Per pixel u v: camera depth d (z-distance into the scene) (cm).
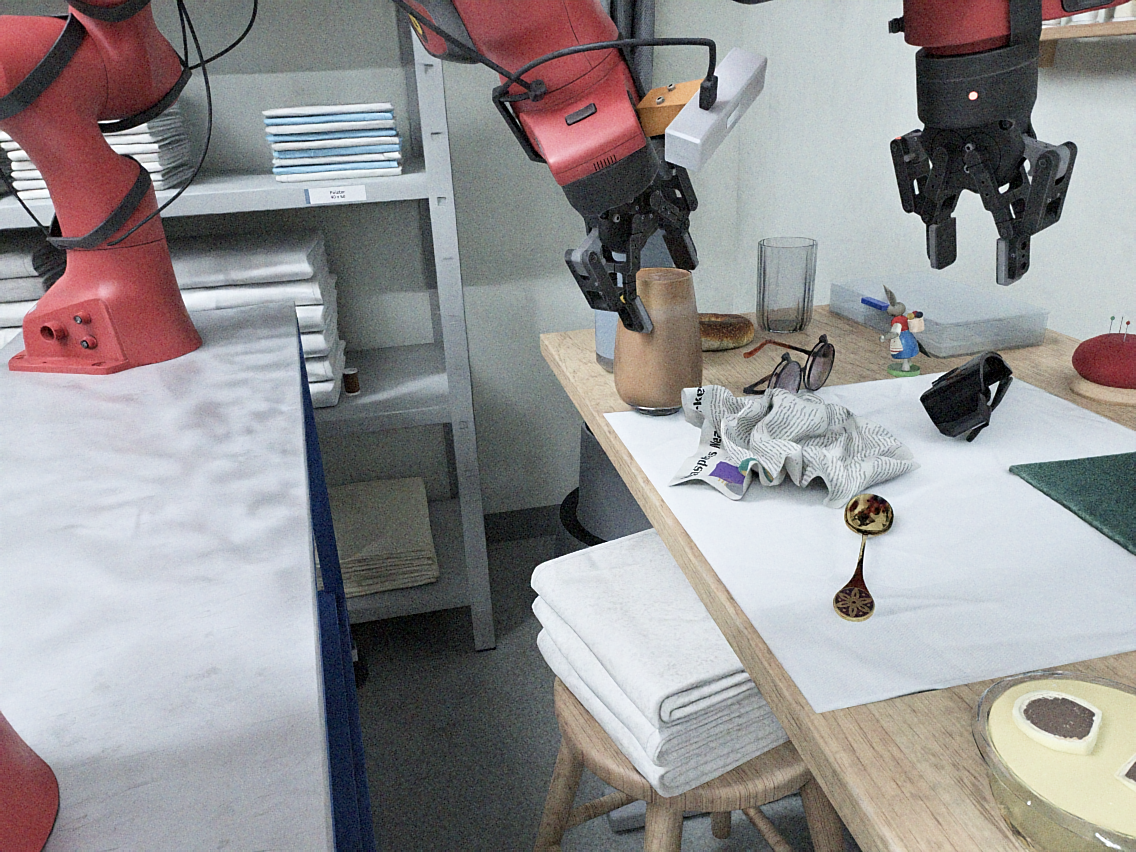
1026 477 59.6
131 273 99.1
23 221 119.6
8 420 86.1
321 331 141.1
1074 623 44.8
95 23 91.7
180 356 104.5
